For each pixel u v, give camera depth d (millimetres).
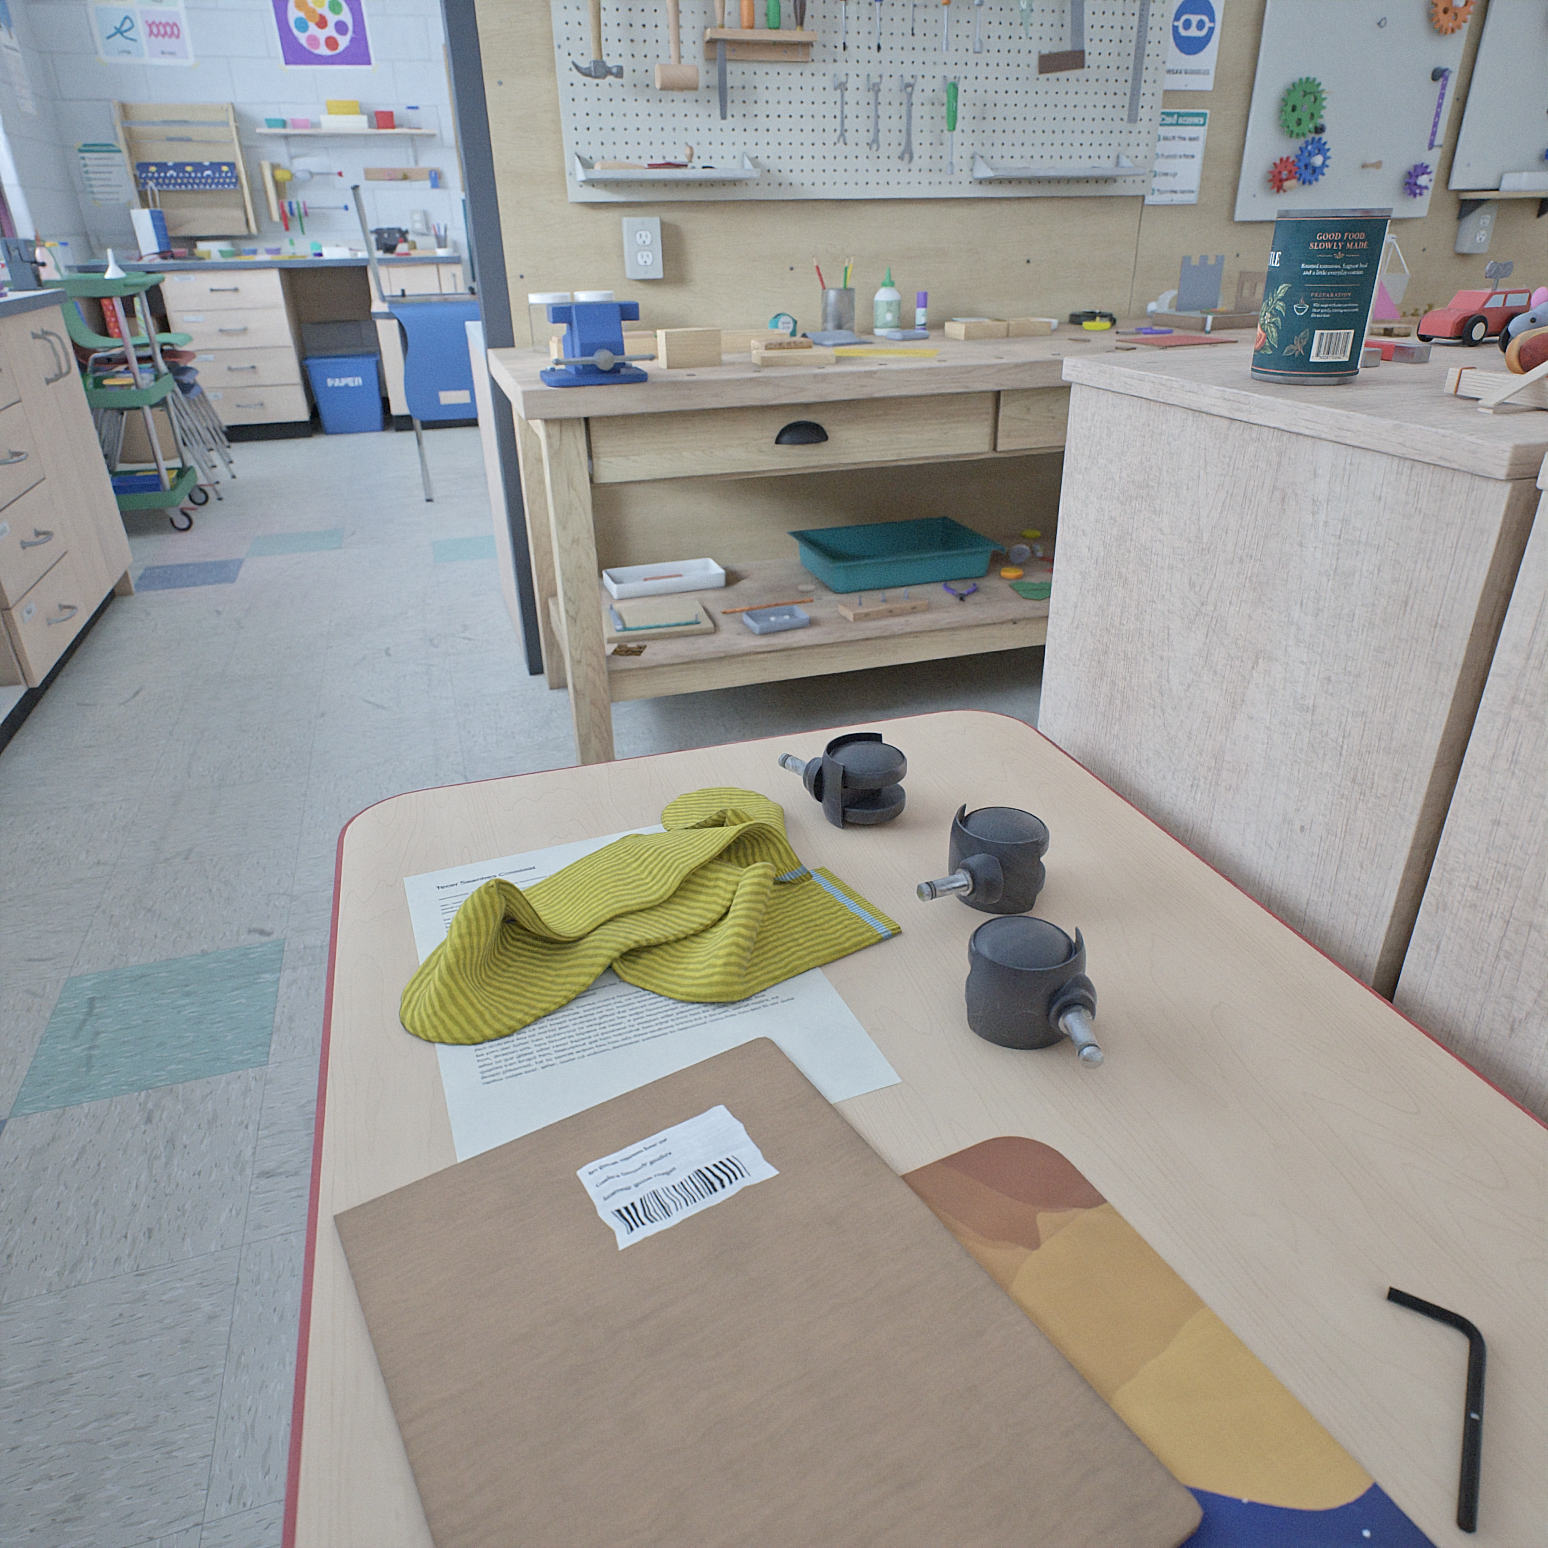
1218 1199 473
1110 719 900
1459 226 2981
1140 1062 550
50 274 3695
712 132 2295
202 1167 1308
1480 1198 472
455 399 5887
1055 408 2155
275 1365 1079
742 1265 440
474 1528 353
